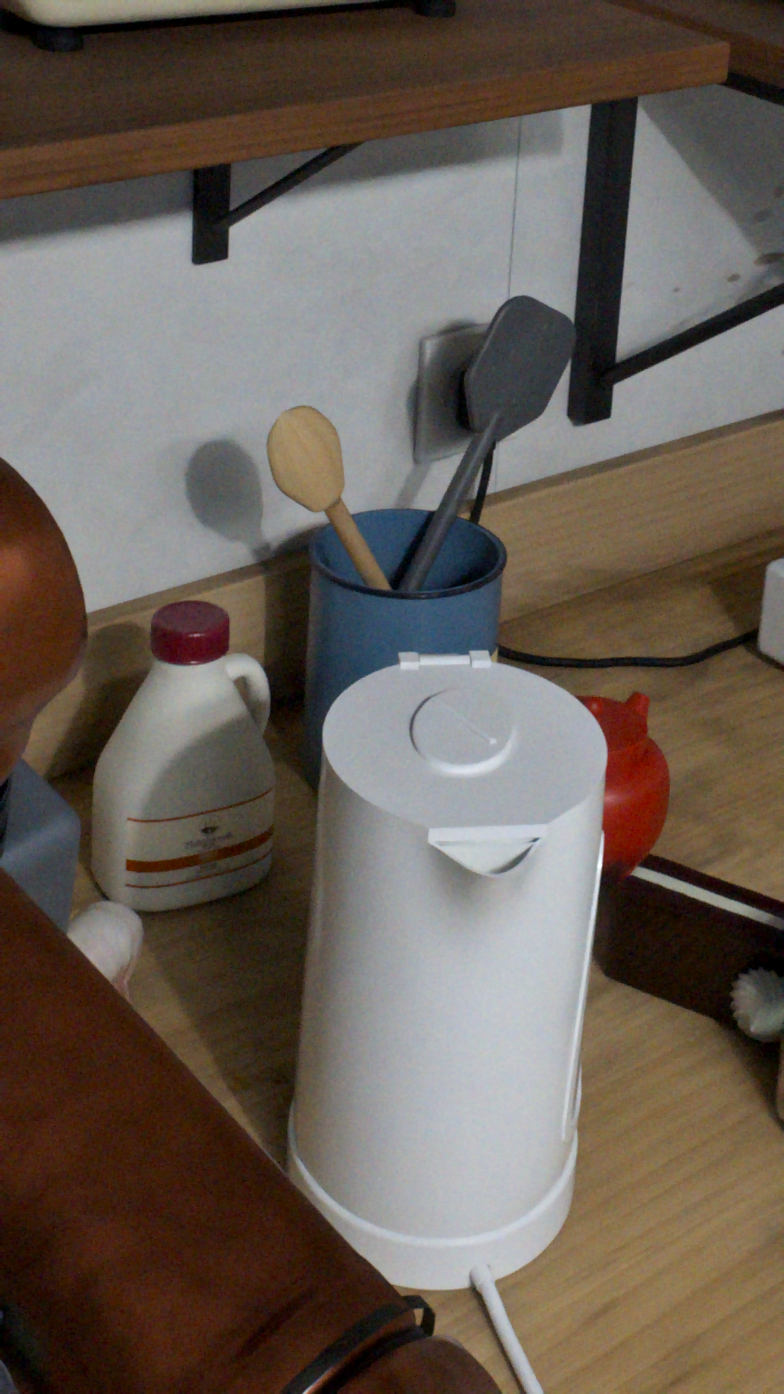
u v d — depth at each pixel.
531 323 1.470
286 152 1.124
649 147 1.648
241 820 1.332
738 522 1.804
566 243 1.623
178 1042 1.234
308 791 1.453
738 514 1.801
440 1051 1.049
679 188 1.680
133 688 1.465
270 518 1.521
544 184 1.593
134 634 1.453
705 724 1.563
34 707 0.671
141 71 1.154
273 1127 1.181
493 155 1.555
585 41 1.277
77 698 1.439
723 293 1.744
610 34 1.295
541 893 1.033
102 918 1.236
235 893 1.349
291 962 1.300
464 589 1.397
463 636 1.410
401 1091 1.060
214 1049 1.231
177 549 1.479
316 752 1.444
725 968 1.270
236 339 1.460
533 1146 1.089
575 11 1.337
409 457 1.585
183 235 1.412
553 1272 1.108
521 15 1.318
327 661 1.419
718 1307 1.098
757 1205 1.159
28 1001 0.554
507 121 1.554
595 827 1.059
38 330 1.366
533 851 1.011
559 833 1.029
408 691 1.112
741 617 1.704
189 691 1.308
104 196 1.368
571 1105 1.110
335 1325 0.511
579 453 1.693
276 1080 1.212
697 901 1.286
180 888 1.327
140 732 1.311
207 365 1.452
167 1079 0.549
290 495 1.338
